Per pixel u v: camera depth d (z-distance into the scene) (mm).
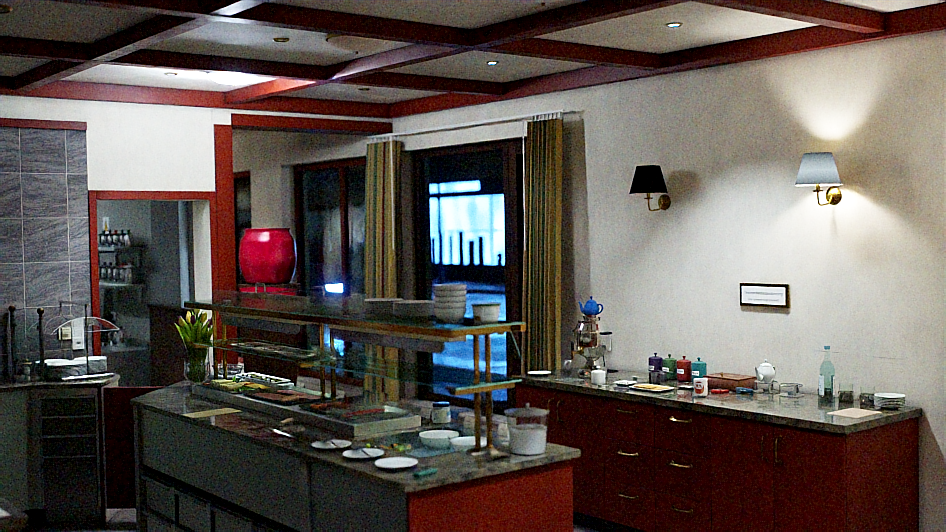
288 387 5952
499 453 4271
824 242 5819
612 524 6296
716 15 5409
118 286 9058
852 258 5689
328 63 6740
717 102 6352
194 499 5394
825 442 5082
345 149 9632
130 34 5440
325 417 5037
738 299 6283
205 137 7995
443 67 6992
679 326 6643
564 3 5053
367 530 4173
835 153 5747
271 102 8257
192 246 8405
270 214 10793
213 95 7955
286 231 8015
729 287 6331
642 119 6822
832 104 5750
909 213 5428
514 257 8015
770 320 6112
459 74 7323
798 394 5871
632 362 6965
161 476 5886
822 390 5608
